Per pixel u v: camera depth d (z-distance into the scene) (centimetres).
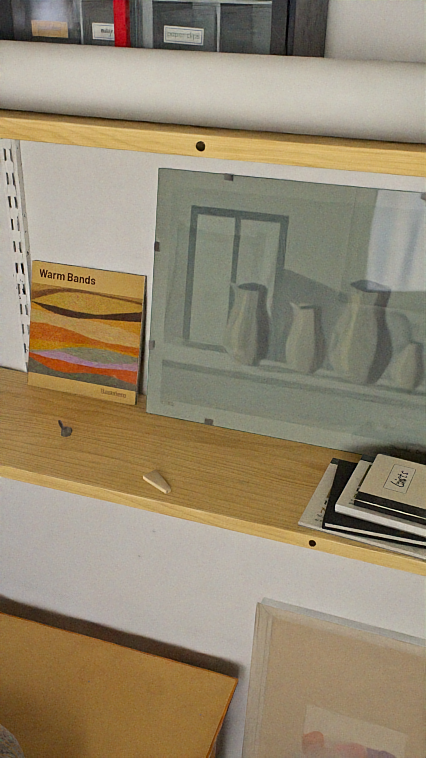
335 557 118.1
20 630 137.8
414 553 83.4
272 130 66.6
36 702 124.4
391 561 84.5
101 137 69.1
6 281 116.3
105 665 131.2
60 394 114.7
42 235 110.8
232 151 65.8
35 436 104.1
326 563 119.1
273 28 72.9
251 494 93.3
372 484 89.1
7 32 81.3
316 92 62.5
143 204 103.5
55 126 70.2
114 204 104.9
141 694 126.1
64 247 110.4
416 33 84.3
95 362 112.3
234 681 128.7
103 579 137.0
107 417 109.0
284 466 98.8
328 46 87.7
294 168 94.8
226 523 89.9
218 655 135.6
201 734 119.7
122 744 117.9
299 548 119.6
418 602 116.5
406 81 60.5
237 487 94.6
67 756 116.0
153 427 106.8
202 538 125.3
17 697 125.2
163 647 139.3
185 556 128.2
